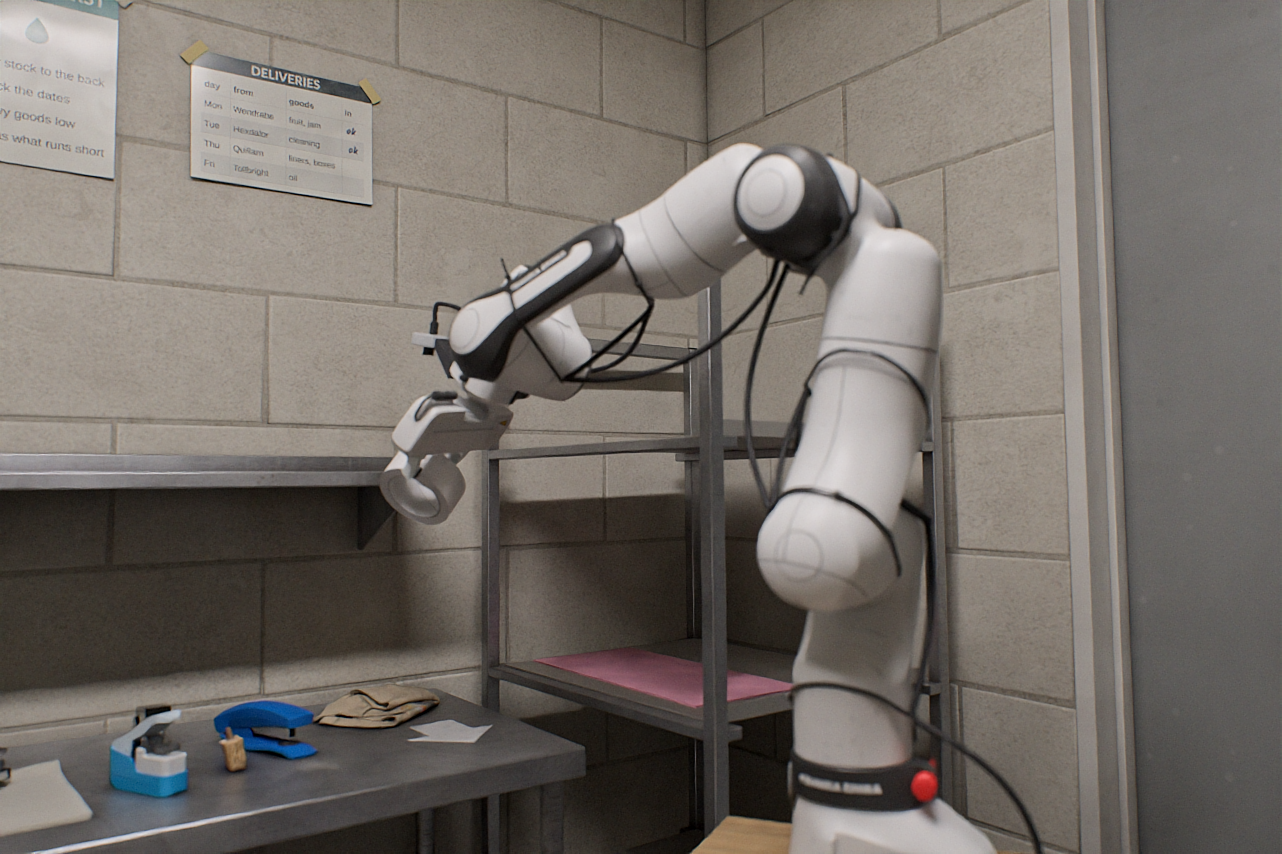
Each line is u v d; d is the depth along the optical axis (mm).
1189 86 1429
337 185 1696
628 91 2083
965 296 1633
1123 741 1450
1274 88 1337
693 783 1989
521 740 1370
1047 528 1500
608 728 1963
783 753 1949
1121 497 1482
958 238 1648
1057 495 1489
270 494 1604
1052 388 1501
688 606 2018
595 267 1041
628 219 1062
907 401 884
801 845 898
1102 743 1434
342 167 1704
